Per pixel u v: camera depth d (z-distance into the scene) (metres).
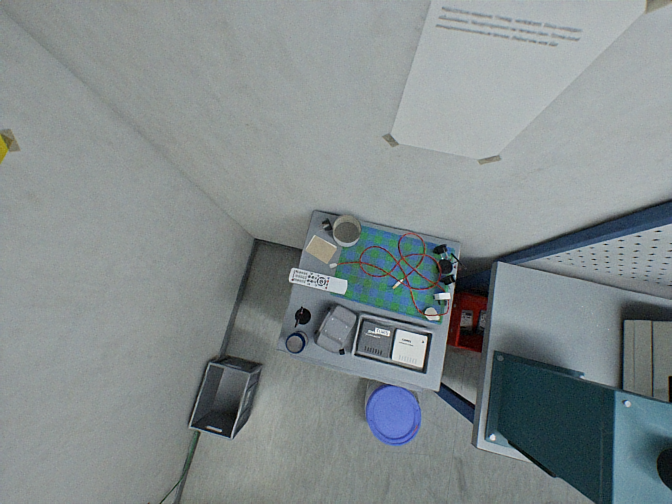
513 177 0.570
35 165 0.559
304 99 0.496
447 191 0.687
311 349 0.926
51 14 0.447
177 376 1.300
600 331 0.937
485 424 0.883
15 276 0.568
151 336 1.044
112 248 0.784
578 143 0.445
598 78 0.340
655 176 0.474
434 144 0.527
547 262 1.001
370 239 1.002
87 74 0.577
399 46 0.361
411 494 1.612
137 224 0.854
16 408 0.629
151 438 1.203
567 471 0.608
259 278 1.911
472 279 1.214
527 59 0.337
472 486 1.614
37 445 0.698
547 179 0.550
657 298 0.956
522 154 0.499
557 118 0.409
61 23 0.460
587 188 0.548
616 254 0.726
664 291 1.002
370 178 0.716
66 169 0.618
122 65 0.524
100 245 0.744
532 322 0.948
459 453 1.652
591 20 0.285
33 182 0.562
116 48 0.485
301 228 1.359
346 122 0.529
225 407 1.725
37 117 0.544
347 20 0.345
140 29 0.433
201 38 0.423
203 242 1.256
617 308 0.952
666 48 0.294
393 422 1.482
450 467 1.637
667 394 0.767
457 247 0.991
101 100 0.659
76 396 0.779
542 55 0.329
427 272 0.971
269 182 0.899
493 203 0.690
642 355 0.850
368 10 0.328
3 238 0.535
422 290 0.958
